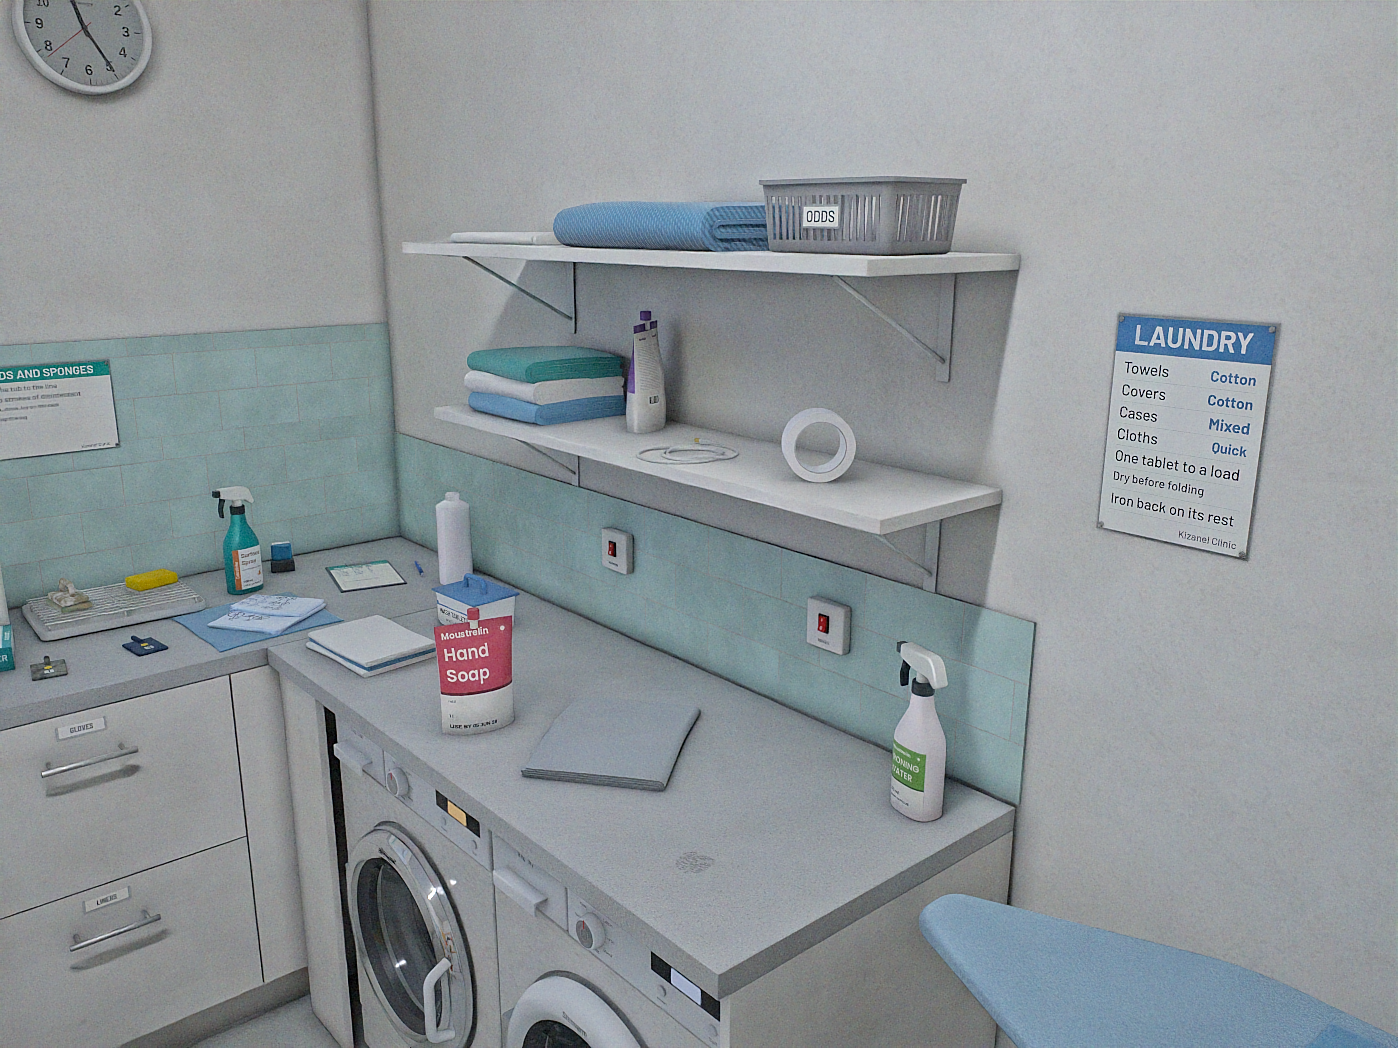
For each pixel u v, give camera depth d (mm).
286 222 2878
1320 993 1459
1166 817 1582
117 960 2328
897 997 1644
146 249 2678
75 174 2552
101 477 2707
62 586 2551
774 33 1882
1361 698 1361
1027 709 1722
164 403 2766
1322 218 1304
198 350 2794
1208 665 1498
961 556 1773
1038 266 1588
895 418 1826
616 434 2111
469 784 1824
